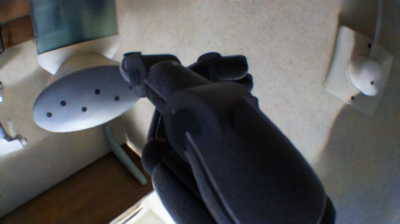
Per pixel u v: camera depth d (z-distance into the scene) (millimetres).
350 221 91
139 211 1088
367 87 53
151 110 411
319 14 83
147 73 52
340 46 76
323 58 102
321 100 122
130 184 495
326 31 86
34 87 300
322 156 137
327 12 74
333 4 63
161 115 65
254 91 190
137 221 1126
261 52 158
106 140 590
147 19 269
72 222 336
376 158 62
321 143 135
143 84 55
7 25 153
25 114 299
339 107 104
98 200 426
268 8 123
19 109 278
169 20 235
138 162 584
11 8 106
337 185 120
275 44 140
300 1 91
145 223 1115
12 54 211
